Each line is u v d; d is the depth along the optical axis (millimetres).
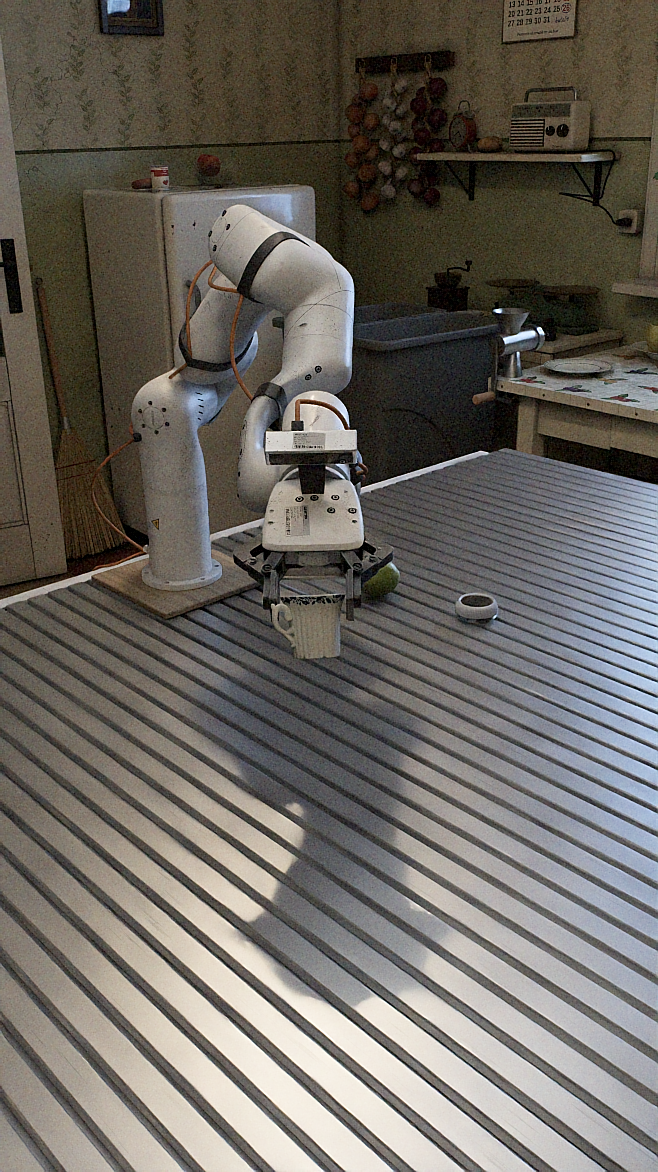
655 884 1012
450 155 3621
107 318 3652
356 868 1038
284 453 1040
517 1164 740
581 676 1385
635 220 3340
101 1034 854
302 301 1285
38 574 3686
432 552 1794
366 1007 874
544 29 3435
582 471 2189
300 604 990
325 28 4083
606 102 3349
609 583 1659
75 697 1364
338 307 1287
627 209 3377
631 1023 853
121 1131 771
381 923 966
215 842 1080
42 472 3572
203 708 1342
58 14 3421
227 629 1536
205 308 1482
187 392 1561
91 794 1163
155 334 3448
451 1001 887
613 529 1875
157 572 1660
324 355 1259
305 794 1158
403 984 897
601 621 1534
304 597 985
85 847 1077
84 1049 856
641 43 3210
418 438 3107
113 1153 763
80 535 3829
